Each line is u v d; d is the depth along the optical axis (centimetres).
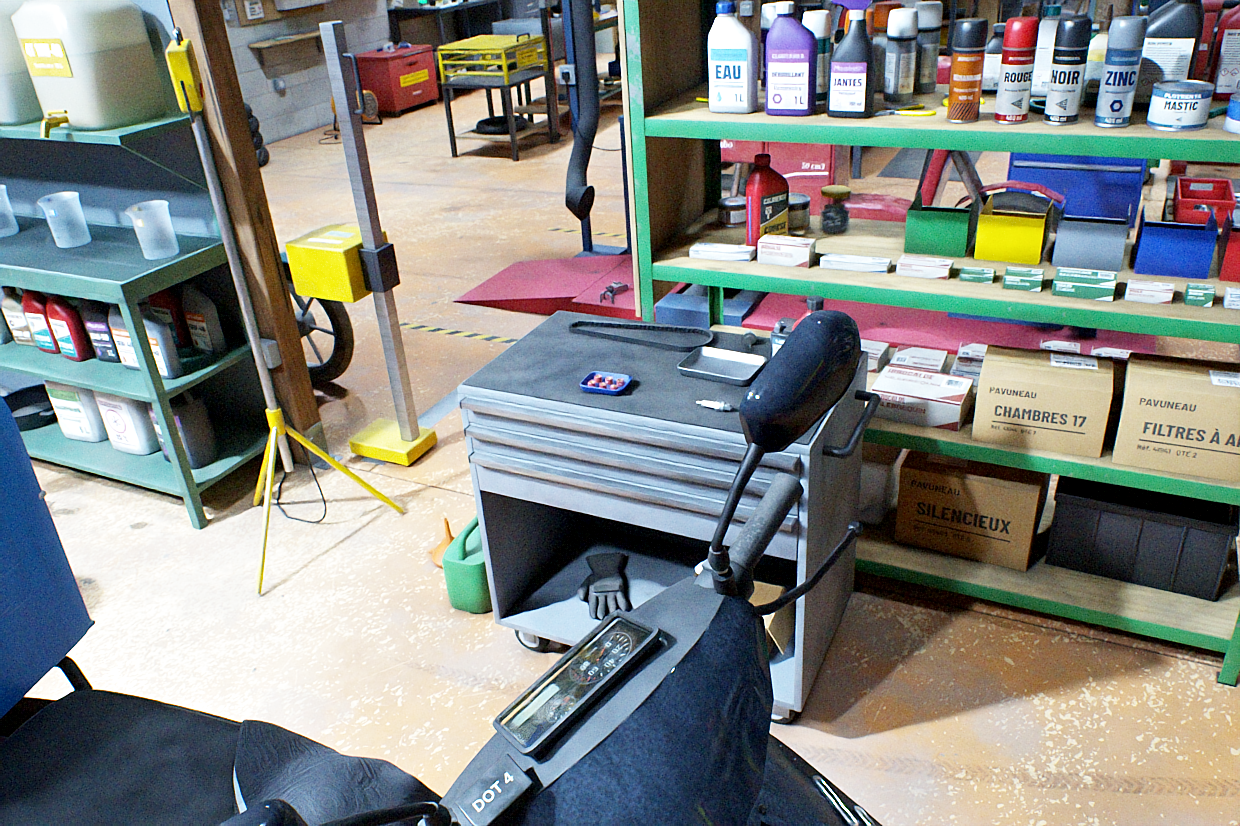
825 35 223.9
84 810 113.5
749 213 245.7
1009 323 390.7
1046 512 273.3
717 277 239.8
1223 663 228.2
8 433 123.8
